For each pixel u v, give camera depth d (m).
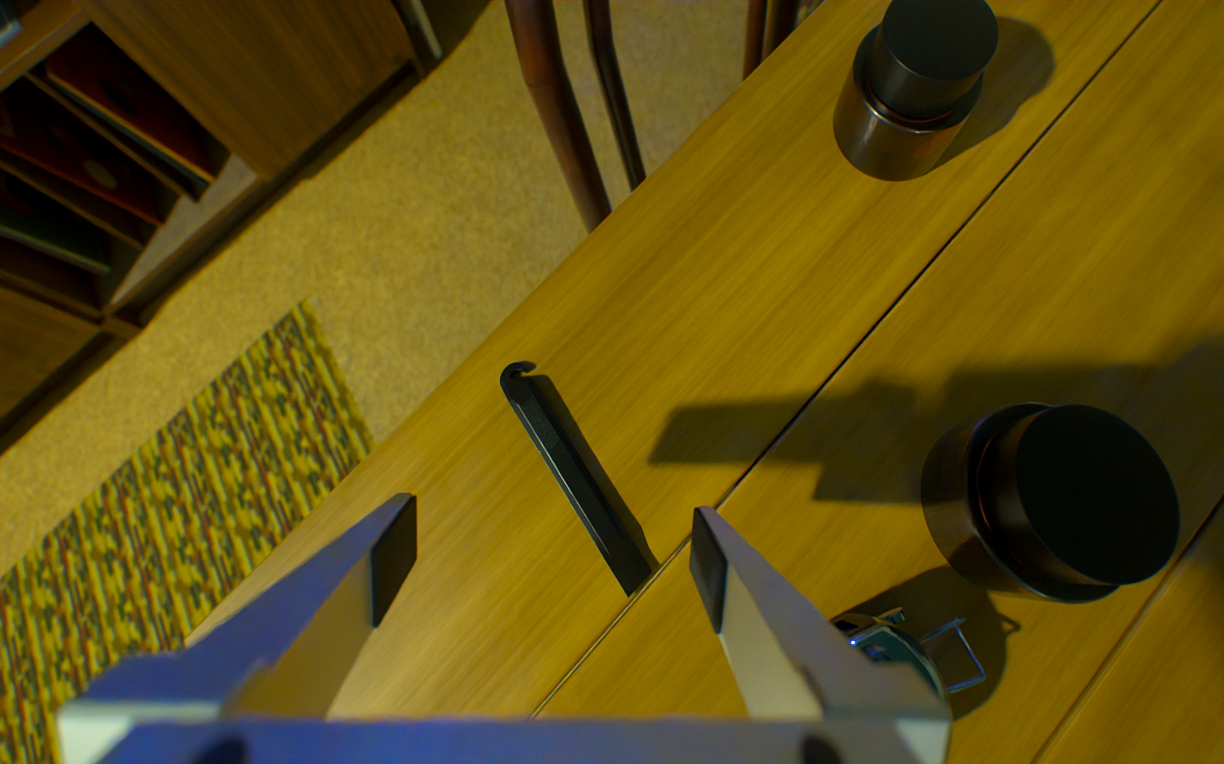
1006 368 0.216
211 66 0.972
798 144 0.260
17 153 0.926
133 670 0.076
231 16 0.946
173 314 1.220
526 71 0.325
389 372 1.100
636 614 0.207
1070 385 0.211
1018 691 0.183
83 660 1.002
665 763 0.063
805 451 0.217
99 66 1.056
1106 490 0.152
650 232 0.257
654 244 0.255
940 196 0.242
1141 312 0.215
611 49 0.358
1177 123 0.237
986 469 0.172
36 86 1.089
